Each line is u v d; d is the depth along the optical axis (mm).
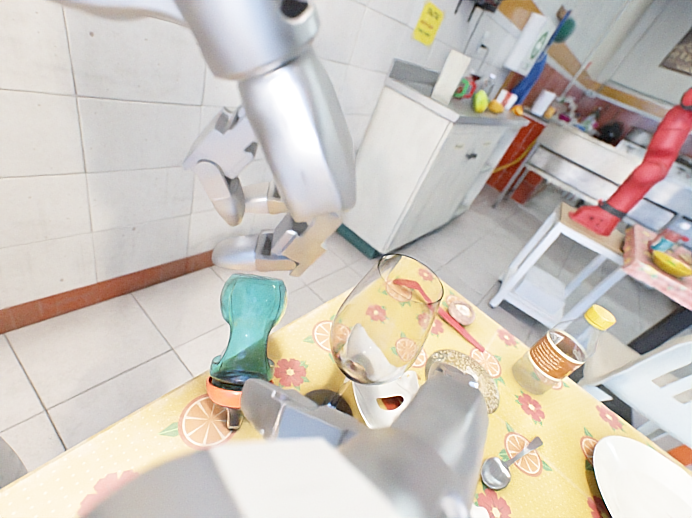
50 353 1044
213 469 81
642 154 5652
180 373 1126
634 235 1645
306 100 156
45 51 739
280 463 91
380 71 1573
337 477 91
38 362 1016
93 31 771
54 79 773
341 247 2025
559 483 440
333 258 1913
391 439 124
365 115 1697
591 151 2959
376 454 108
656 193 2788
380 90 1661
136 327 1196
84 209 985
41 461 859
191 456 84
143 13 136
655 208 2847
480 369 535
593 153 2955
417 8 1496
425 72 1827
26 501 269
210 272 1512
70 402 966
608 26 4344
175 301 1332
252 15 130
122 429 320
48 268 1018
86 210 990
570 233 1733
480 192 3856
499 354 594
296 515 73
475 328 627
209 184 207
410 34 1568
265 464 88
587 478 462
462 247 2600
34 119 791
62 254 1020
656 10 5511
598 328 472
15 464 395
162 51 885
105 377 1042
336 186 176
